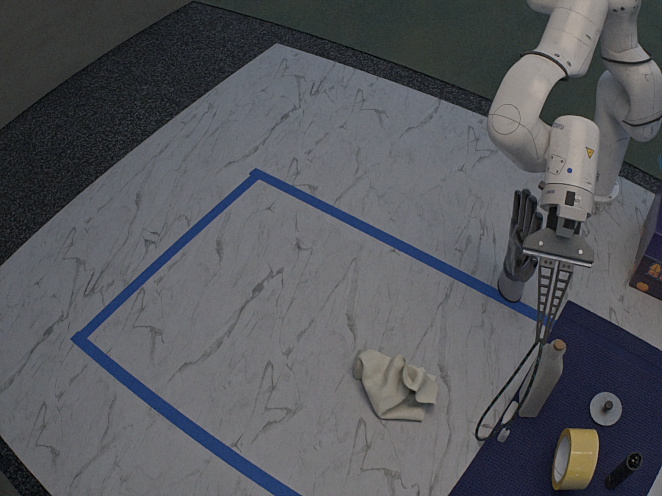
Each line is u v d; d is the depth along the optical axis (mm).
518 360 1008
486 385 981
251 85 1597
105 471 901
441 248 1186
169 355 1054
